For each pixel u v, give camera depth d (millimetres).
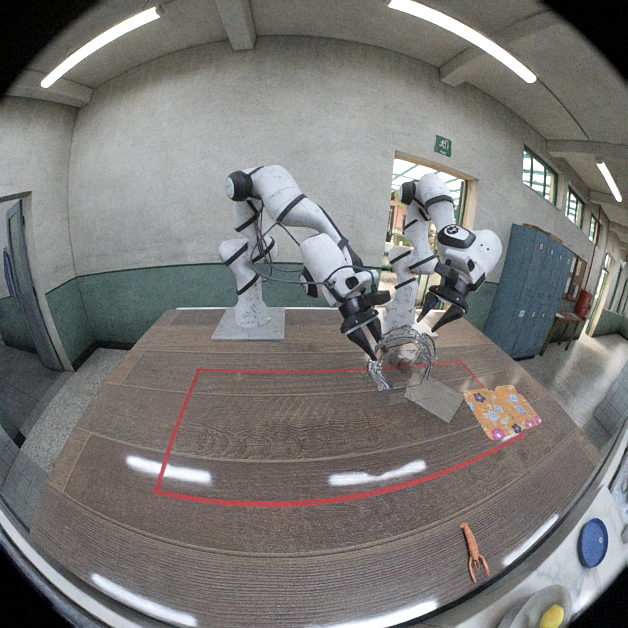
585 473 257
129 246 1594
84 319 1764
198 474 397
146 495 305
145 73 729
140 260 1681
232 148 1379
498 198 1723
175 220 1584
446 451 491
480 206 1770
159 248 1670
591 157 713
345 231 1827
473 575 173
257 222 727
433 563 231
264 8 431
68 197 1128
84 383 1468
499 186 1656
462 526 290
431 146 1482
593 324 3404
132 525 226
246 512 341
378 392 706
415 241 910
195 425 521
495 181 1631
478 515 306
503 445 474
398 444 525
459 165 1566
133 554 167
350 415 616
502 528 253
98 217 1369
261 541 288
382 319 1168
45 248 1000
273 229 1756
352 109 1305
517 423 537
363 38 834
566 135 857
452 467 443
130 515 245
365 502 383
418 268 958
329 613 157
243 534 295
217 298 1975
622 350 2833
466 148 1472
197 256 1769
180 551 222
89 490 238
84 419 405
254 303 964
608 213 1564
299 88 1172
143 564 159
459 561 218
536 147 1347
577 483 247
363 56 1002
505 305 2130
